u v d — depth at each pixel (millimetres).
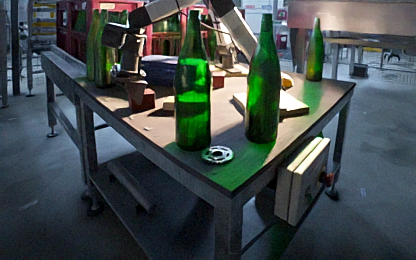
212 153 493
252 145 542
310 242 862
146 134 550
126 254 773
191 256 606
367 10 1594
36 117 1741
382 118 2180
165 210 770
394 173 1308
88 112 911
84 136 907
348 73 4218
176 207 791
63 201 976
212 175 418
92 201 992
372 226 933
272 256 618
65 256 759
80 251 775
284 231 709
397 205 1050
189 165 444
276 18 4248
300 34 2095
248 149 523
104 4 1074
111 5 1104
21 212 916
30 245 793
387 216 985
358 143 1715
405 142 1683
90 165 913
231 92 943
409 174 1289
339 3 1712
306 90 1006
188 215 758
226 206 389
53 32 2252
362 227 930
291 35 2066
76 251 775
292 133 610
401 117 2181
